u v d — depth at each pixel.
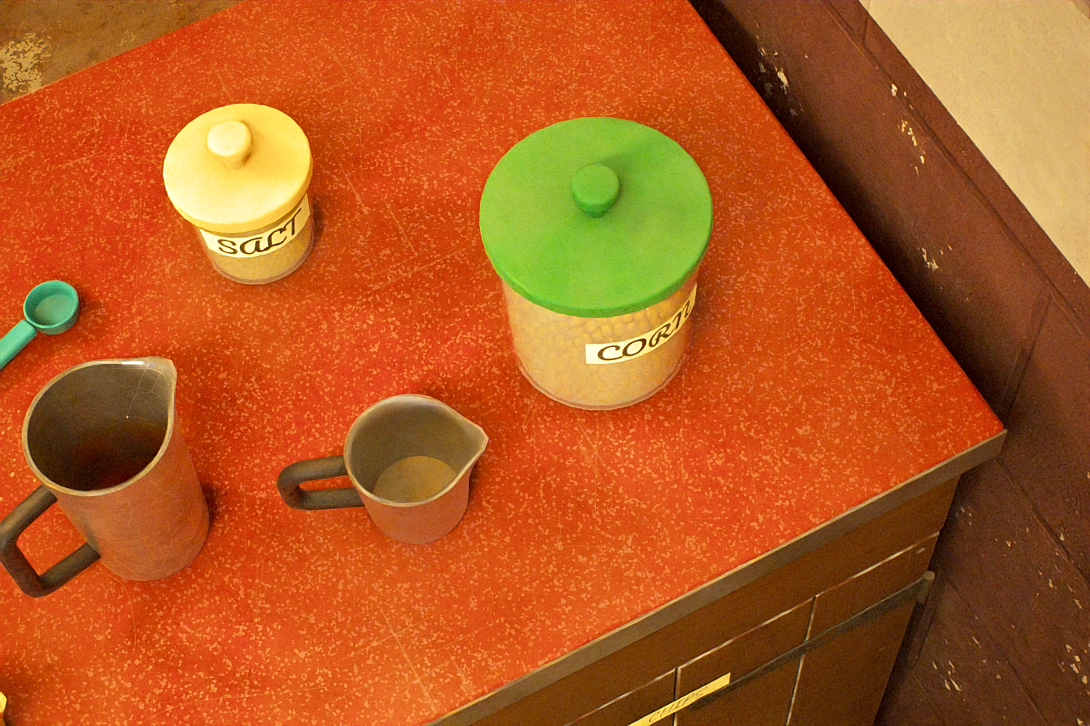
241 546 1.094
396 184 1.220
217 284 1.187
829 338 1.145
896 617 1.393
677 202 1.036
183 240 1.206
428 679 1.047
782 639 1.297
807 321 1.152
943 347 1.138
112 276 1.195
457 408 1.133
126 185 1.231
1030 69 0.959
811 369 1.134
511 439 1.121
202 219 1.110
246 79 1.271
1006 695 1.388
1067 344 1.055
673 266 1.015
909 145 1.135
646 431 1.119
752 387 1.130
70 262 1.202
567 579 1.073
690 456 1.109
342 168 1.228
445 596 1.072
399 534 1.074
